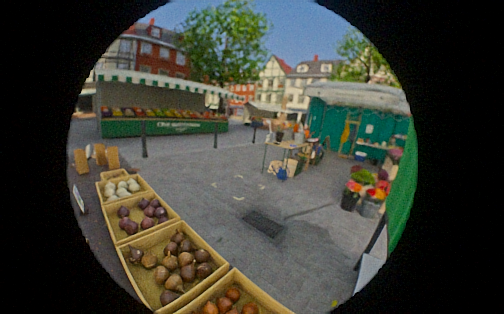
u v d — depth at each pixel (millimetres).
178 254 466
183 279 366
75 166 1027
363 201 2111
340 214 2155
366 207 2051
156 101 8203
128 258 390
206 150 4972
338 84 4556
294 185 3026
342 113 6551
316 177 3592
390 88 3919
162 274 355
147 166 3152
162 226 526
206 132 8390
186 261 412
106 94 6279
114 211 594
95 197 724
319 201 2492
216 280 386
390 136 5441
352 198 2147
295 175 3536
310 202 2436
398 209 706
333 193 2831
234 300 336
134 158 3529
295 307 935
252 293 361
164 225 532
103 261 402
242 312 308
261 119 16907
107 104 6446
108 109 5312
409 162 755
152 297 321
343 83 4869
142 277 369
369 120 5883
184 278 365
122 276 378
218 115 9339
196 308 306
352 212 2224
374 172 4566
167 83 5339
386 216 961
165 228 509
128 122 5441
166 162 3523
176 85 5614
